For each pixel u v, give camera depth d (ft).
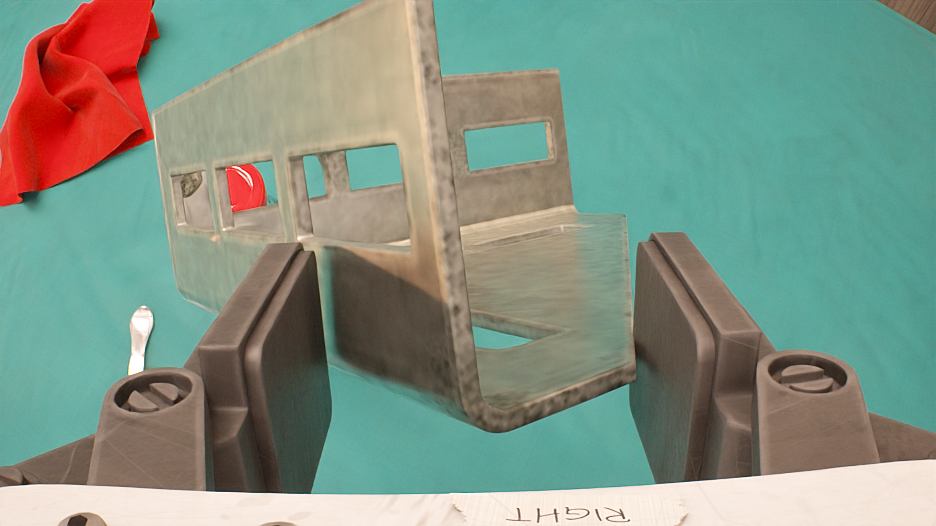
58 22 2.089
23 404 1.603
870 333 1.789
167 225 0.707
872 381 1.737
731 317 0.299
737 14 2.199
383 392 1.678
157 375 0.283
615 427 1.670
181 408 0.258
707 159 1.969
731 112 2.039
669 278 0.350
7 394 1.609
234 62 2.029
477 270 0.676
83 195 1.840
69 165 1.867
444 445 1.637
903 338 1.788
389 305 0.358
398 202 0.846
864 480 0.172
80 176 1.863
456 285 0.317
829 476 0.176
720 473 0.286
